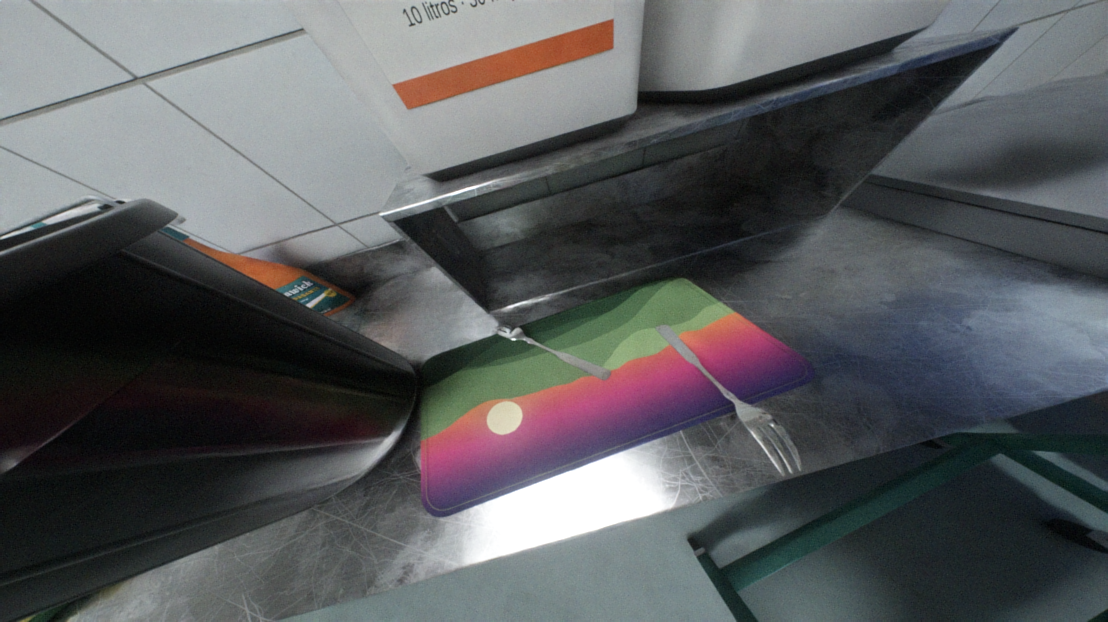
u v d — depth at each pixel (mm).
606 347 283
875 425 187
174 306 114
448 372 305
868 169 300
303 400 159
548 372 276
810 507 678
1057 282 232
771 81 216
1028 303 225
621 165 429
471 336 344
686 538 686
